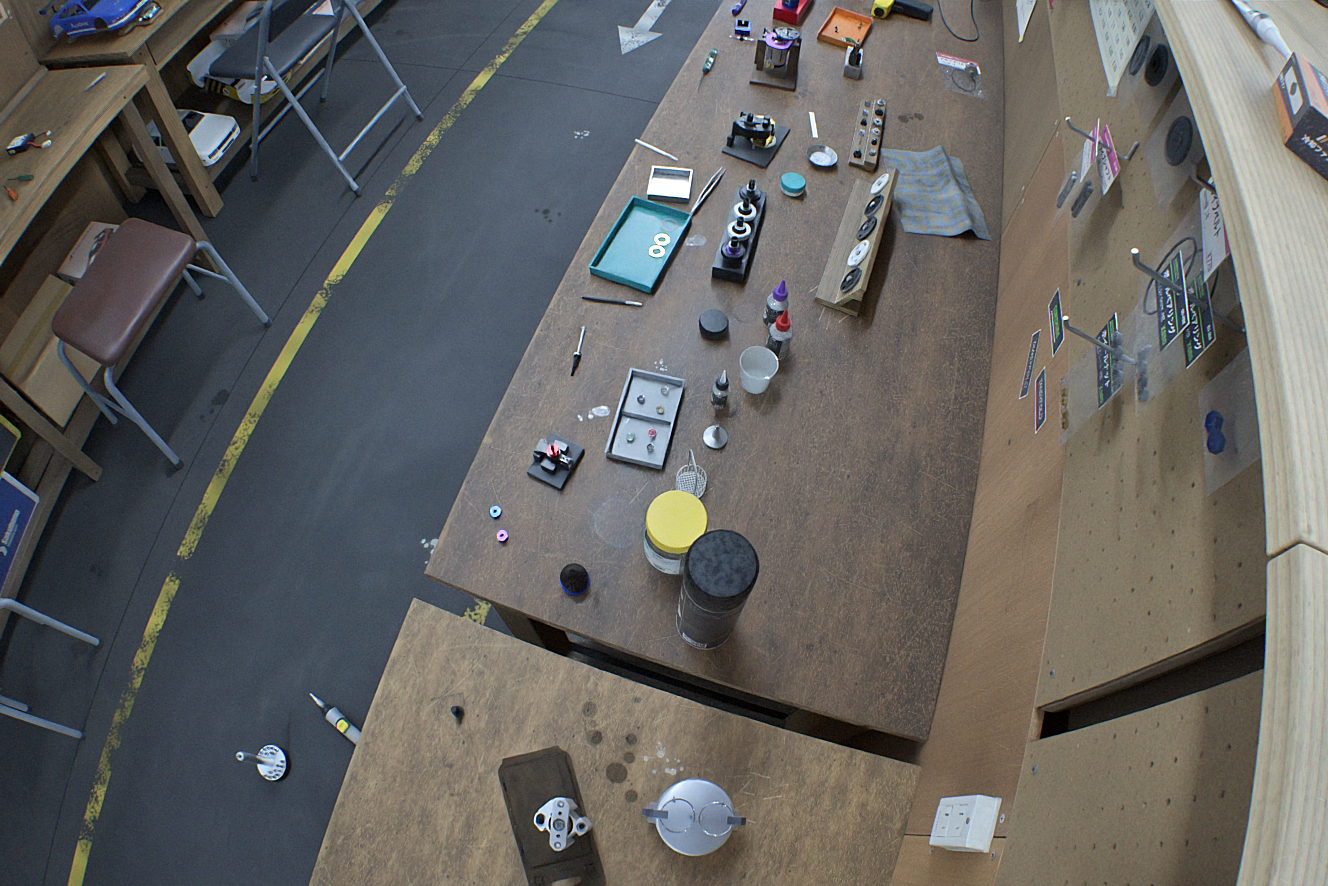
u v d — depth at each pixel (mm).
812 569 880
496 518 884
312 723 1462
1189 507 415
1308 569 159
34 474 1542
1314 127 230
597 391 961
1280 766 142
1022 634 643
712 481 919
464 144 2188
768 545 889
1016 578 704
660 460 924
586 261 1048
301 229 2026
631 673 1419
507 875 717
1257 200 225
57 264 1739
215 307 1898
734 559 664
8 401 1238
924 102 1265
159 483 1662
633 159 1141
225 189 2104
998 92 1310
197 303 1903
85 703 1399
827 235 1095
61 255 1745
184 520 1627
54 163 1161
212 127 1928
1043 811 478
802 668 831
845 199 1131
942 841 590
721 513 903
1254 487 343
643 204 1091
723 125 1189
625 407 952
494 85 2323
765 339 1008
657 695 811
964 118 1256
